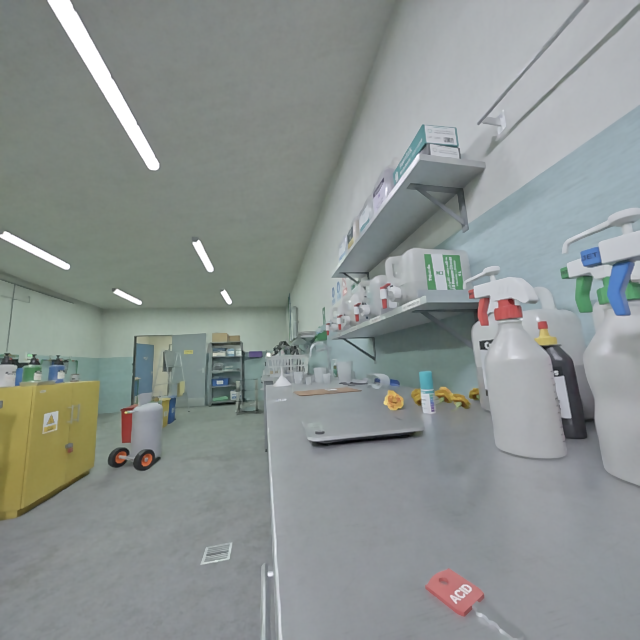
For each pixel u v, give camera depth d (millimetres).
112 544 1694
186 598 1264
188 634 1092
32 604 1280
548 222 695
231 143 2291
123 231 3619
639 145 526
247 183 2802
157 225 3515
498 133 832
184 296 6979
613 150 565
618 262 249
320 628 150
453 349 1054
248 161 2502
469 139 952
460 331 1014
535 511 248
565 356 457
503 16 811
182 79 1767
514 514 245
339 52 1661
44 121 2007
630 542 203
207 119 2059
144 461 2940
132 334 7862
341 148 2409
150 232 3682
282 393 1377
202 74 1744
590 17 600
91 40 1514
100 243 3916
